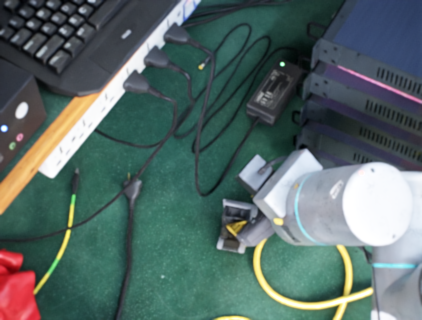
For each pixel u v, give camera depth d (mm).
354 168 1072
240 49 1566
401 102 1205
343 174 1076
